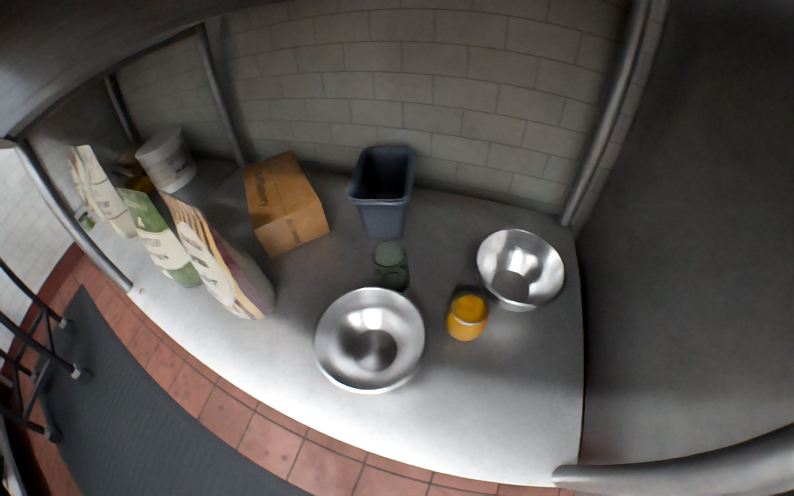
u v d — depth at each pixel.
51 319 0.509
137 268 0.541
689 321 0.236
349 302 0.455
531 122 0.572
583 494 0.281
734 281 0.172
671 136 0.326
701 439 0.136
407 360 0.417
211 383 0.550
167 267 0.454
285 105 0.719
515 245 0.556
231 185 0.797
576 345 0.443
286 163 0.689
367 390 0.336
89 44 0.097
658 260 0.339
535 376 0.409
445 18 0.460
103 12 0.093
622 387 0.335
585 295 0.597
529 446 0.327
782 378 0.069
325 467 0.448
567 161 0.608
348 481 0.430
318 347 0.385
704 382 0.173
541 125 0.569
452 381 0.412
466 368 0.427
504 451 0.325
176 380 0.532
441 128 0.654
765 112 0.120
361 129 0.720
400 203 0.526
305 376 0.409
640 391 0.286
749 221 0.159
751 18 0.092
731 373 0.138
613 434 0.300
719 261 0.203
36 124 0.155
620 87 0.388
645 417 0.249
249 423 0.496
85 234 0.345
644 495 0.119
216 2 0.228
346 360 0.422
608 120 0.443
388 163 0.677
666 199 0.338
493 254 0.557
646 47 0.354
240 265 0.389
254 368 0.409
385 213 0.562
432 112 0.630
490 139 0.637
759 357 0.107
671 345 0.257
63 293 0.626
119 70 0.721
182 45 0.605
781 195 0.110
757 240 0.144
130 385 0.471
